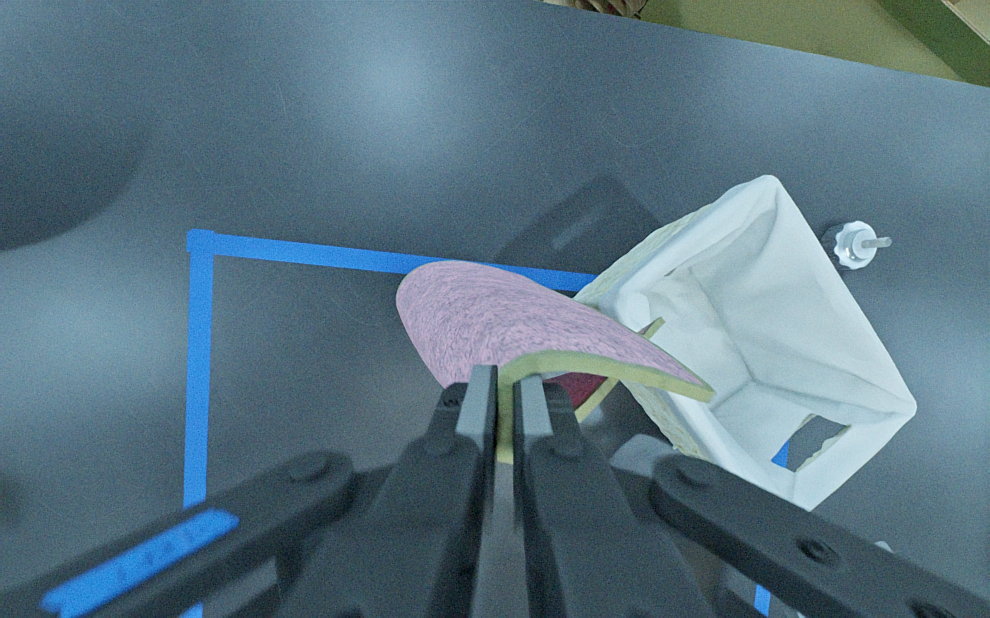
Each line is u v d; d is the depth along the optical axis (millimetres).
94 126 334
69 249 338
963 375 468
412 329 241
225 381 362
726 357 403
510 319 127
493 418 73
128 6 330
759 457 334
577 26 379
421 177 371
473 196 379
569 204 391
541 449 60
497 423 84
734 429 367
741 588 451
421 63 364
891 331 451
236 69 344
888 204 438
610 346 113
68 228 337
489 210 382
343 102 357
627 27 386
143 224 344
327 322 370
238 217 353
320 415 376
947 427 471
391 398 383
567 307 166
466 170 376
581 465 56
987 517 489
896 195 438
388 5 356
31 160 330
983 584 496
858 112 425
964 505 483
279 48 347
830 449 299
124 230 342
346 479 53
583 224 395
